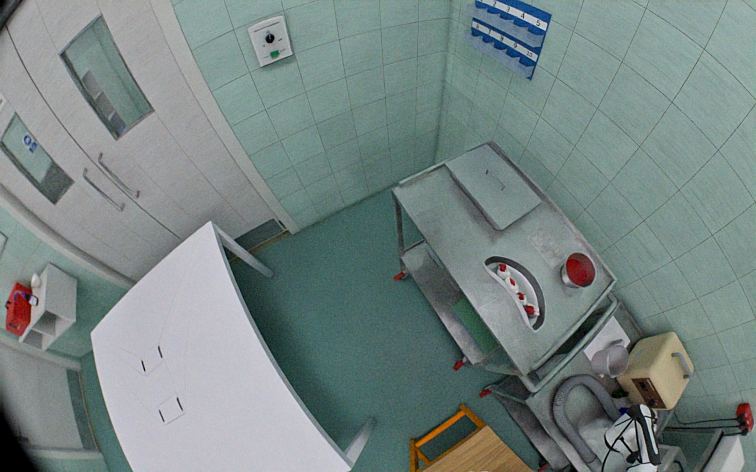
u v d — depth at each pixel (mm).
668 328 699
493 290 689
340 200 1799
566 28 658
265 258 1659
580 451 573
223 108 850
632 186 725
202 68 671
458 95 1404
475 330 1131
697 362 544
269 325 1416
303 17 771
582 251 751
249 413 604
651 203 672
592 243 1010
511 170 851
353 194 1832
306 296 1539
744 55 194
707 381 476
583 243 757
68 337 635
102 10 230
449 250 752
